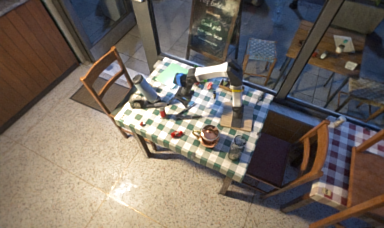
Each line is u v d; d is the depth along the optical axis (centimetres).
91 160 204.7
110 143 214.8
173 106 148.4
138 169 200.4
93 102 242.1
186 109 145.8
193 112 145.8
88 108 238.1
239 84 110.5
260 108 148.3
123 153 209.0
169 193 188.7
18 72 208.2
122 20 293.7
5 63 195.1
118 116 143.3
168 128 138.6
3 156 205.9
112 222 175.5
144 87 133.1
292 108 178.3
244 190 190.9
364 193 112.5
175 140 133.9
